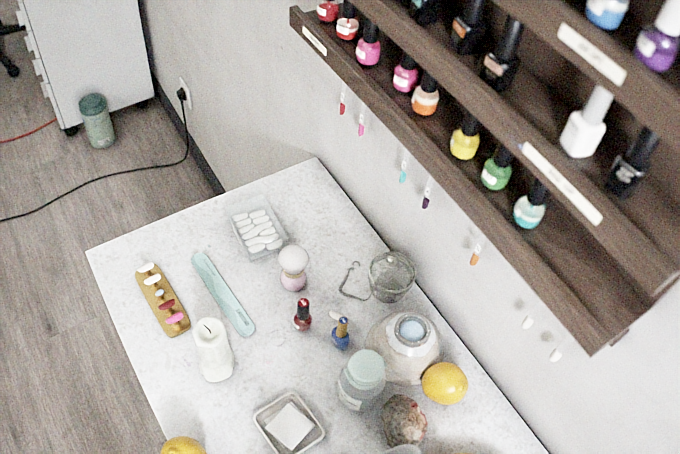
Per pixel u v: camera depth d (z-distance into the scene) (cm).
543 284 51.8
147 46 217.0
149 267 89.3
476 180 59.9
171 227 97.8
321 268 95.5
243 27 119.1
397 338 81.8
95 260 92.3
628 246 41.0
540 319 70.7
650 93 34.2
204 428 77.5
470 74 50.1
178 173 209.8
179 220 98.8
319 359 85.6
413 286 94.9
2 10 269.8
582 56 37.9
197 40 152.9
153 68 222.3
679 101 32.9
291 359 85.2
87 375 159.7
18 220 190.4
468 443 79.4
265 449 76.5
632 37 39.9
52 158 209.3
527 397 80.1
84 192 200.6
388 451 57.3
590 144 46.1
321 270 95.2
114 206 198.0
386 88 67.7
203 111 176.6
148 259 93.4
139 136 219.7
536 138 45.8
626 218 41.4
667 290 49.5
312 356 85.8
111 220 194.3
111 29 191.9
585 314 49.1
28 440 145.4
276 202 103.1
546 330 70.4
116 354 164.8
